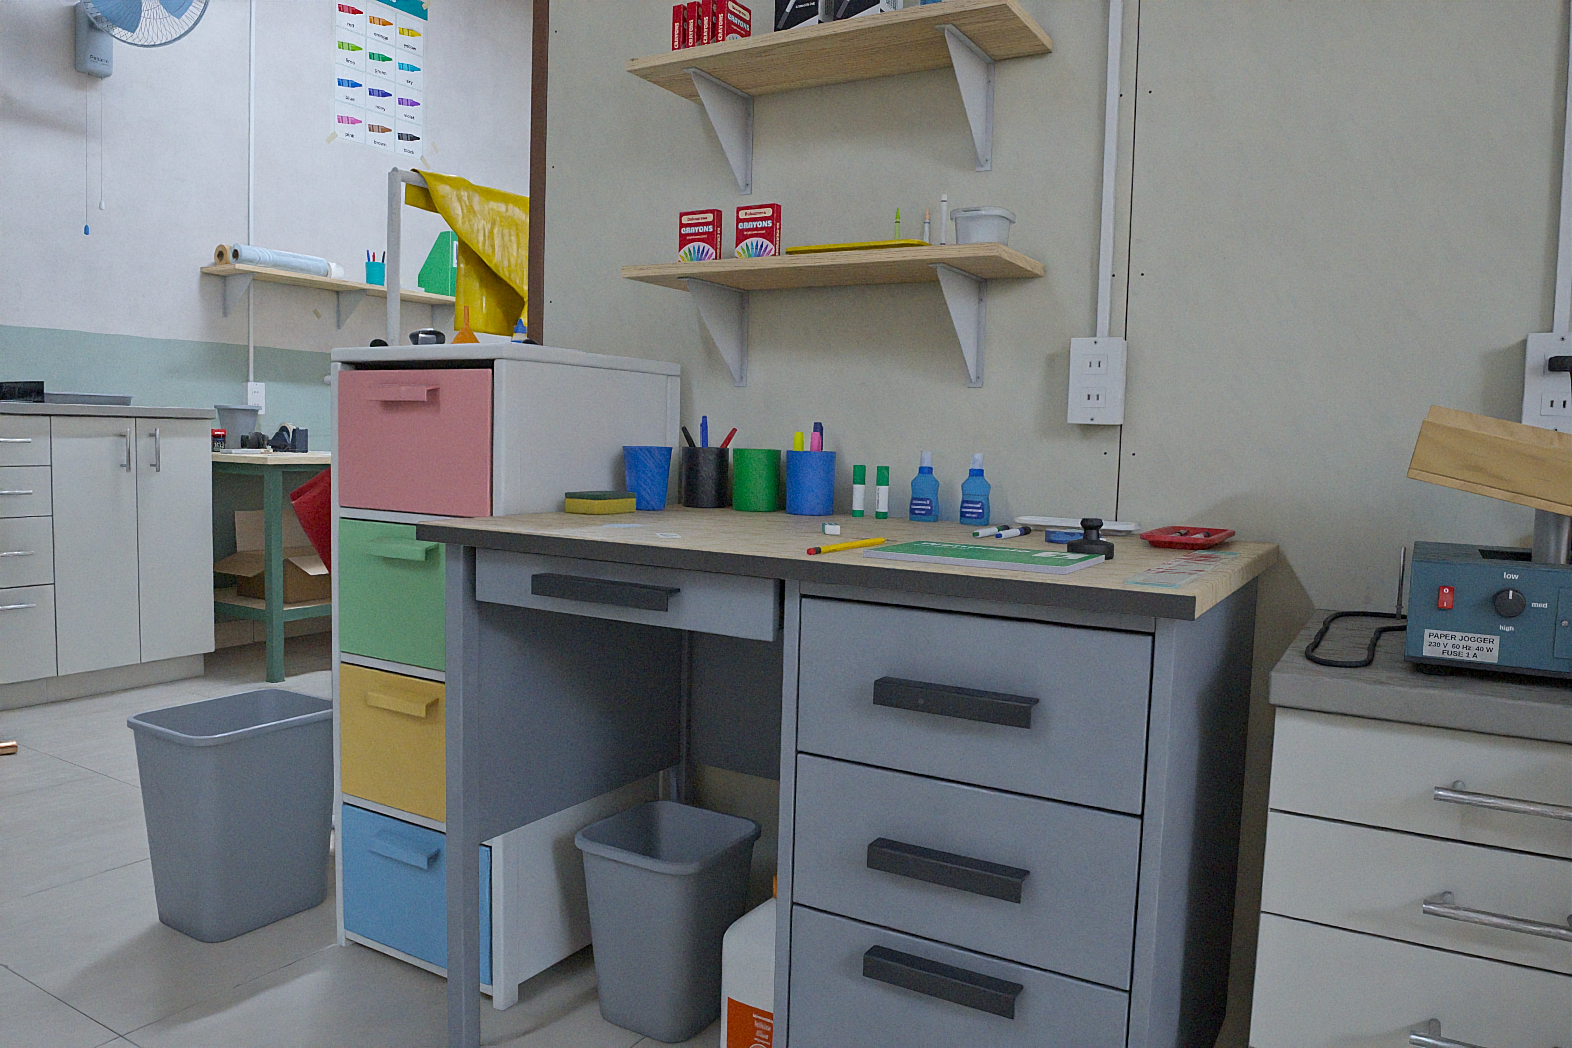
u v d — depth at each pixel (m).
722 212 1.866
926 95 1.669
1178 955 1.105
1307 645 1.140
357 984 1.677
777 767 1.799
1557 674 0.939
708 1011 1.588
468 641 1.430
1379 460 1.388
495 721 1.495
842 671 1.136
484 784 1.485
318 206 4.371
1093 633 1.002
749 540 1.272
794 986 1.187
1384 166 1.365
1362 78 1.371
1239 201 1.455
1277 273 1.436
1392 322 1.372
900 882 1.115
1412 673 1.006
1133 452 1.545
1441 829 0.956
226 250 3.941
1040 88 1.580
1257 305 1.451
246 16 4.038
